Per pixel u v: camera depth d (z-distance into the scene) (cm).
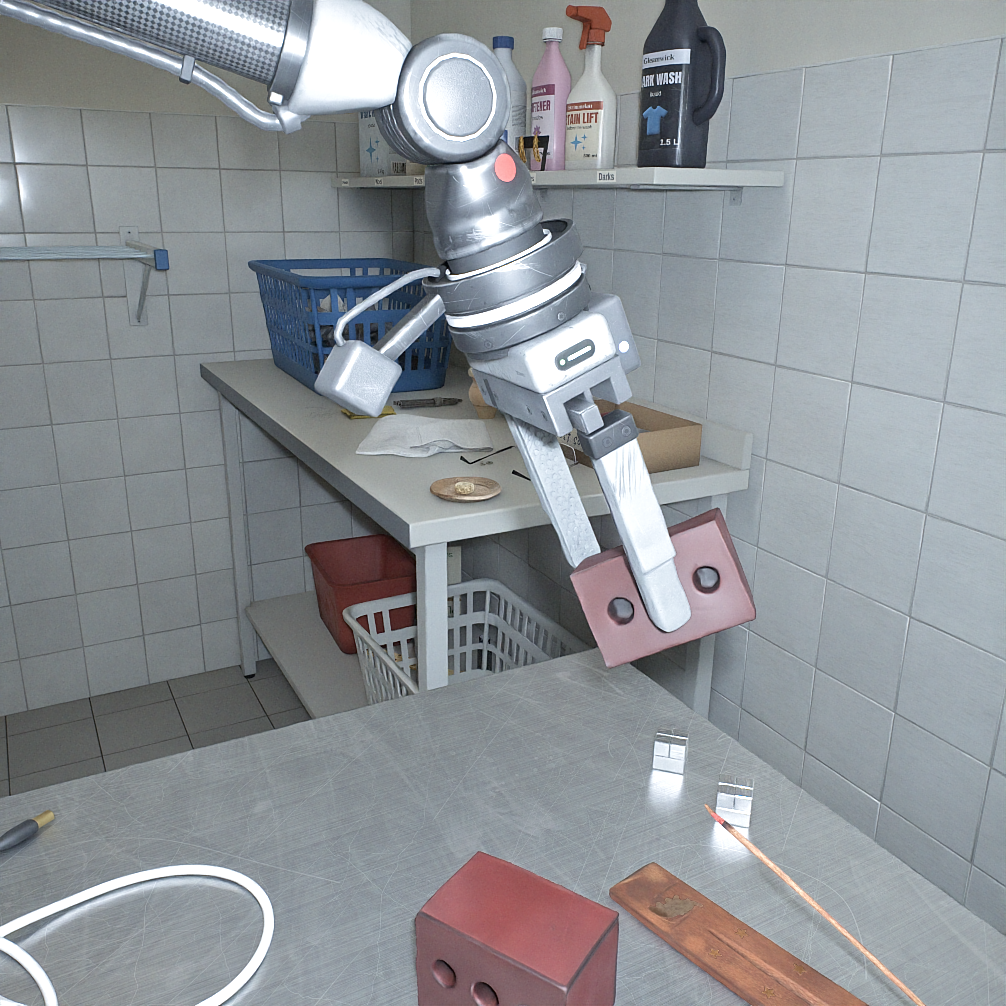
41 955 44.5
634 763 60.2
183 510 253.0
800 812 55.6
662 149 138.0
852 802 144.8
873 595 135.6
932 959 44.9
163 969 43.8
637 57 166.9
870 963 44.6
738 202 147.2
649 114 139.0
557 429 38.5
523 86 177.3
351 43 33.2
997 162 110.3
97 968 43.8
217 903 47.9
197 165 231.1
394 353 37.8
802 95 134.7
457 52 34.5
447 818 54.6
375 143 233.3
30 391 227.1
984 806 124.0
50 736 236.5
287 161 241.0
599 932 39.5
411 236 262.6
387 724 64.3
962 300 116.7
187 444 248.7
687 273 161.9
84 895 47.7
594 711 66.2
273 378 222.0
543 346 37.3
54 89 213.0
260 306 247.9
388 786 57.5
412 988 42.9
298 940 45.6
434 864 50.9
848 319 132.7
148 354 237.7
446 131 35.0
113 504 243.8
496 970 38.4
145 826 53.6
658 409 168.5
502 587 210.1
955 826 128.5
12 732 238.1
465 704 66.9
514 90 176.0
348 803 55.9
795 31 134.9
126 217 226.7
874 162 125.3
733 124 147.4
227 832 53.2
